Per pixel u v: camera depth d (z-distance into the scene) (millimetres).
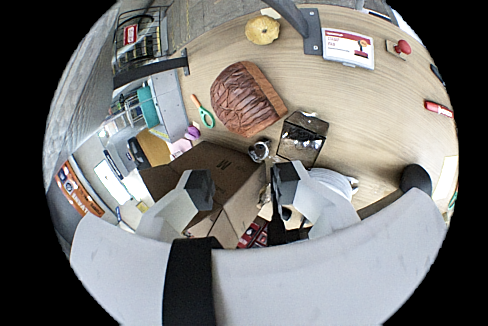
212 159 415
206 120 451
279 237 183
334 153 253
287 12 68
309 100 225
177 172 377
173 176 348
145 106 607
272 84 248
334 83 175
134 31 575
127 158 3781
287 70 212
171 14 810
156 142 1965
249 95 209
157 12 669
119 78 165
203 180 59
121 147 3428
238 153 432
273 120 232
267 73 238
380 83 115
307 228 178
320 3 303
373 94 136
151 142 1895
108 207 3178
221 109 255
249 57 233
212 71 308
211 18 771
